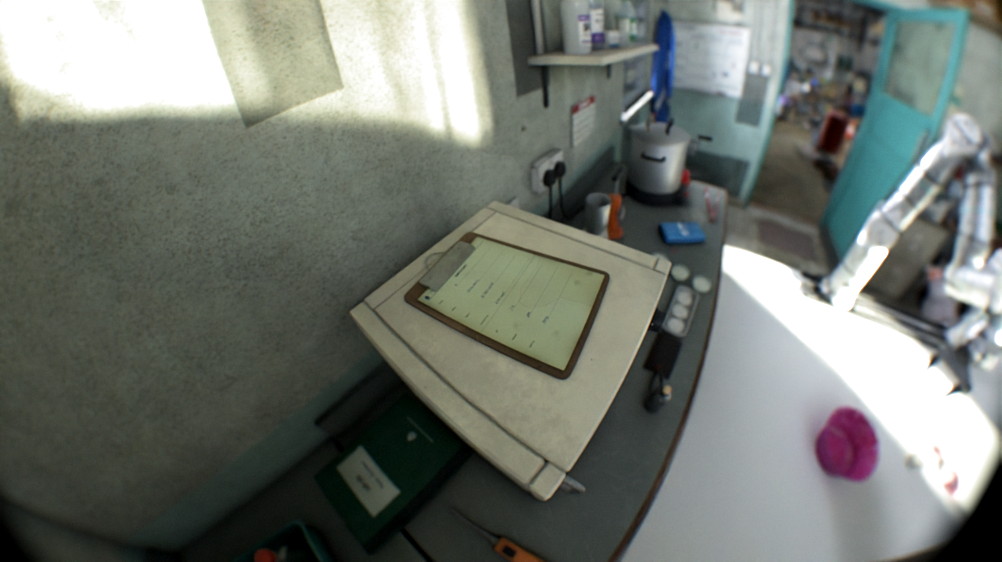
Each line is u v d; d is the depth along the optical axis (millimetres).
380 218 473
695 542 285
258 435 360
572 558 265
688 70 1948
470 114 559
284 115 307
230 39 223
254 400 350
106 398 152
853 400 329
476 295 363
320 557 243
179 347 248
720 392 559
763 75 1509
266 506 339
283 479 399
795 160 2674
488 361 287
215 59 219
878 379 312
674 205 1004
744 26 1424
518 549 286
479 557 289
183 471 235
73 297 129
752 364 581
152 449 197
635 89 1794
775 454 359
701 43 1744
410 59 419
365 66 368
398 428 503
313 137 347
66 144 109
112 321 172
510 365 280
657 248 839
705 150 2203
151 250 211
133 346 194
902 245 735
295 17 270
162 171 208
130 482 149
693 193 1046
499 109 620
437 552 299
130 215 185
